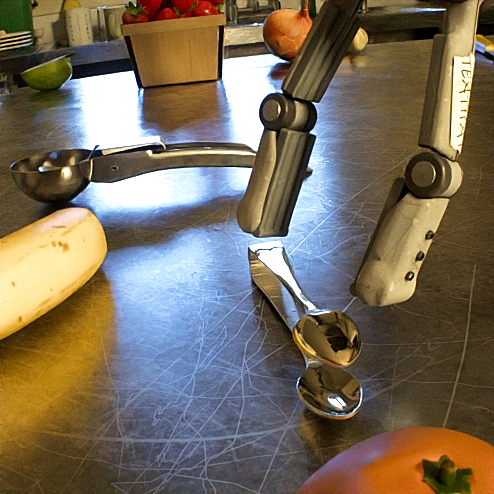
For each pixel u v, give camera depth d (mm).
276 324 218
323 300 231
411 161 165
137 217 334
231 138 487
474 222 288
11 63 1813
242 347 206
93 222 258
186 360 201
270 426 167
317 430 164
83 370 200
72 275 231
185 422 172
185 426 170
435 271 245
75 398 186
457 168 166
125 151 365
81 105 724
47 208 364
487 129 452
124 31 761
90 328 226
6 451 164
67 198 359
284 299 228
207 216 326
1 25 2128
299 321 167
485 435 155
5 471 157
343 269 254
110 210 350
